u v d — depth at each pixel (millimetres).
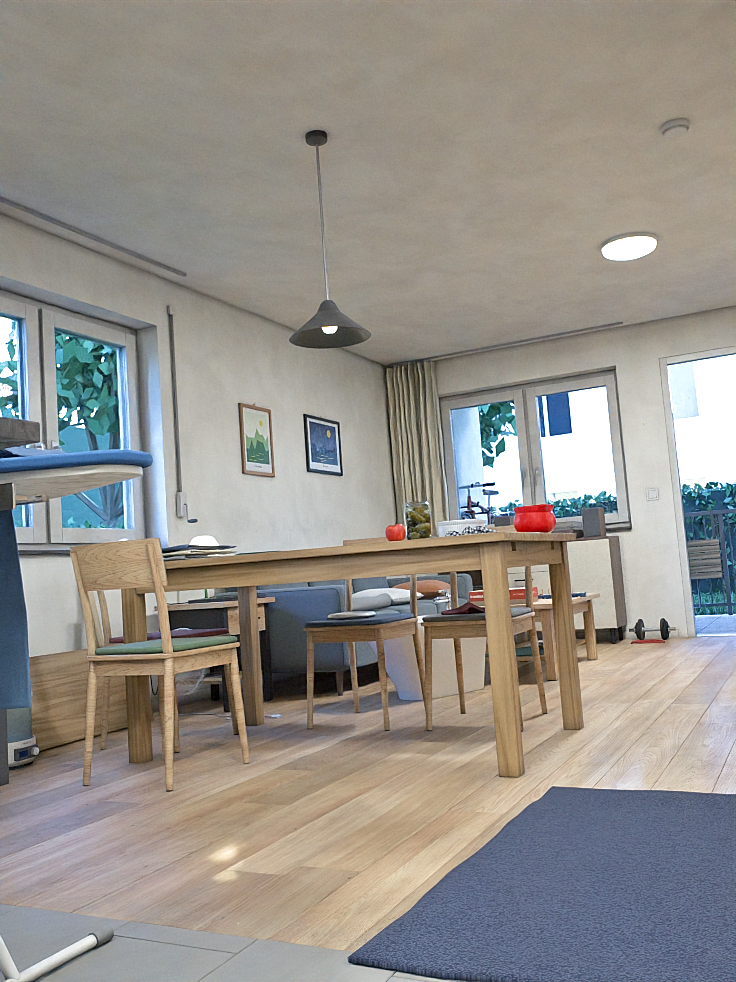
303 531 6409
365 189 4270
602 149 4030
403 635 3991
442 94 3463
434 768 2974
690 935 1527
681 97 3619
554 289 6064
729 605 8752
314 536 6540
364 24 2986
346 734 3725
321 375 6897
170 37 2981
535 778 2739
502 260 5409
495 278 5740
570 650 3486
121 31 2930
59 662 4088
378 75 3299
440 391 7850
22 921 1839
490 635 2827
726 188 4569
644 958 1452
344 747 3450
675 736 3208
